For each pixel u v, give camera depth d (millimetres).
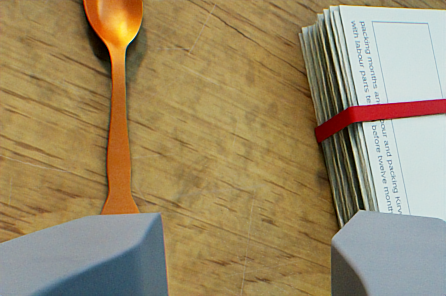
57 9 284
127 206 287
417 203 348
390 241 101
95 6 292
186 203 305
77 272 83
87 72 288
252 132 331
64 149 277
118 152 287
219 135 320
